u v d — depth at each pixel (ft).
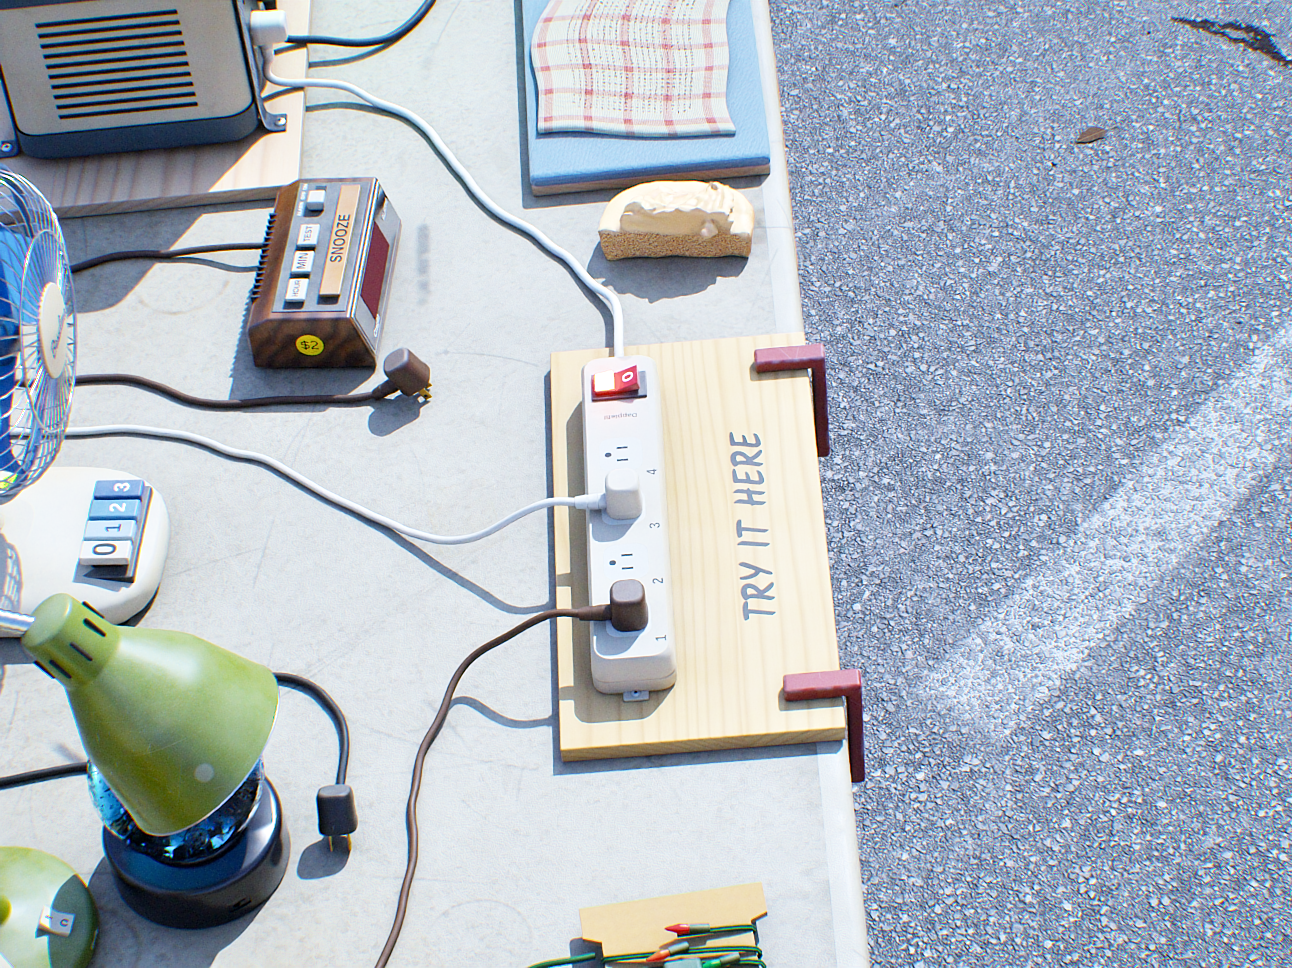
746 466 7.787
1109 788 10.107
